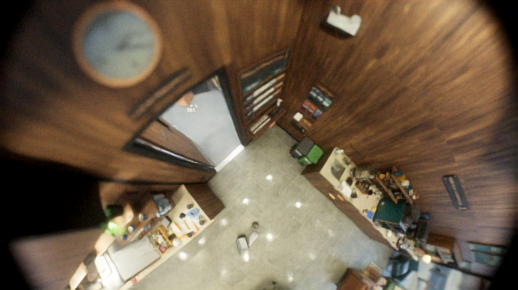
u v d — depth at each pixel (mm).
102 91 239
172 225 1228
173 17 286
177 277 1322
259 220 2098
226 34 547
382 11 312
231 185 2369
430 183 555
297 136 2611
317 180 2001
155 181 935
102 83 223
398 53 425
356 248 1696
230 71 820
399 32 322
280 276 1544
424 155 577
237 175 2461
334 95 1224
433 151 471
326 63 1024
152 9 201
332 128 1627
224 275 1515
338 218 2076
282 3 561
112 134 373
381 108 836
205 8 344
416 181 743
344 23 562
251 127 1947
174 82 527
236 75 876
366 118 1059
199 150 2362
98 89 219
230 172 2479
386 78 632
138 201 821
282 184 2414
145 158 682
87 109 207
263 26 665
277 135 2870
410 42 301
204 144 2709
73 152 187
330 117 1521
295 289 1363
